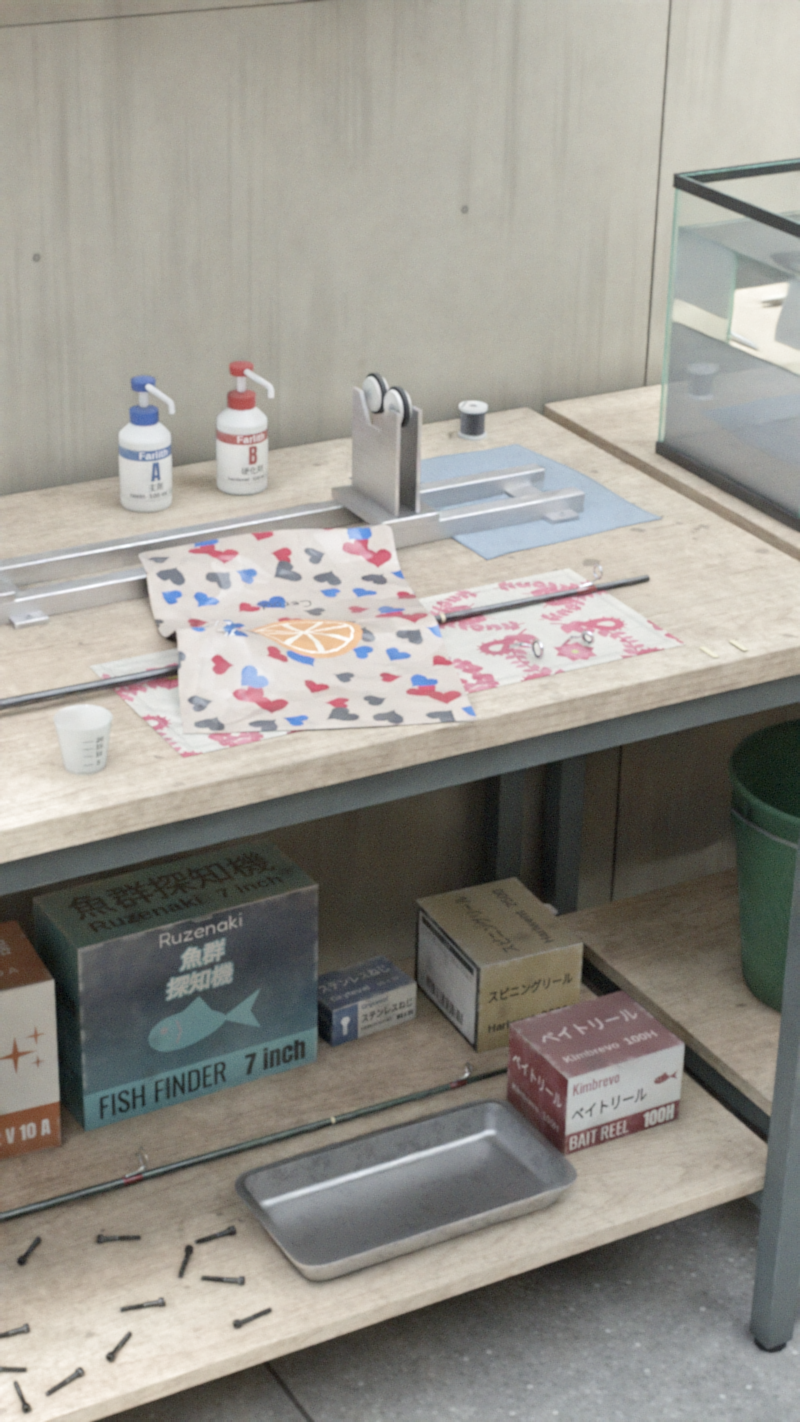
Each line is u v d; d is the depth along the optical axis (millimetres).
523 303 2630
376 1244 2317
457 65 2481
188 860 2588
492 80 2507
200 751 1946
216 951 2517
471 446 2564
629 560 2305
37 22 2258
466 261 2576
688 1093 2604
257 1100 2578
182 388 2474
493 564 2290
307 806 1997
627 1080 2504
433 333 2591
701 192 2398
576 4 2520
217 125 2382
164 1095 2556
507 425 2622
